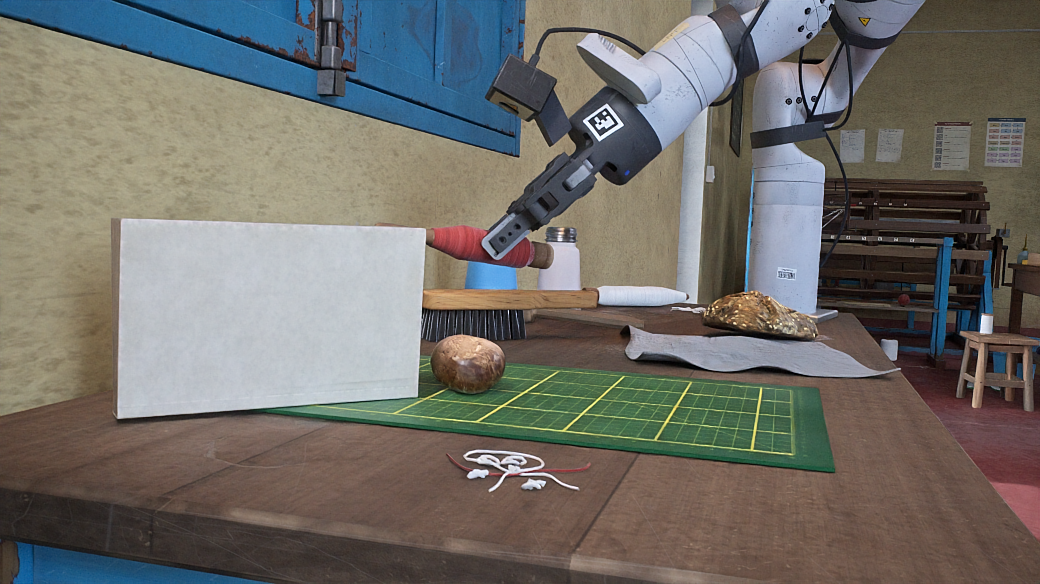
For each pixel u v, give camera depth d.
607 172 0.807
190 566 0.369
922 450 0.508
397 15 1.097
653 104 0.774
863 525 0.373
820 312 1.250
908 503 0.406
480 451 0.460
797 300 1.228
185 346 0.507
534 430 0.507
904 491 0.425
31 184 0.559
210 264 0.509
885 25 1.067
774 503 0.398
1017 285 5.434
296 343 0.540
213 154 0.733
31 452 0.433
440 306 0.868
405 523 0.354
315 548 0.351
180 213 0.697
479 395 0.602
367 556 0.346
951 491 0.428
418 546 0.340
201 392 0.515
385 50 1.070
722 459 0.466
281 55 0.823
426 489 0.399
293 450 0.455
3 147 0.537
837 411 0.610
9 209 0.544
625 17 2.437
